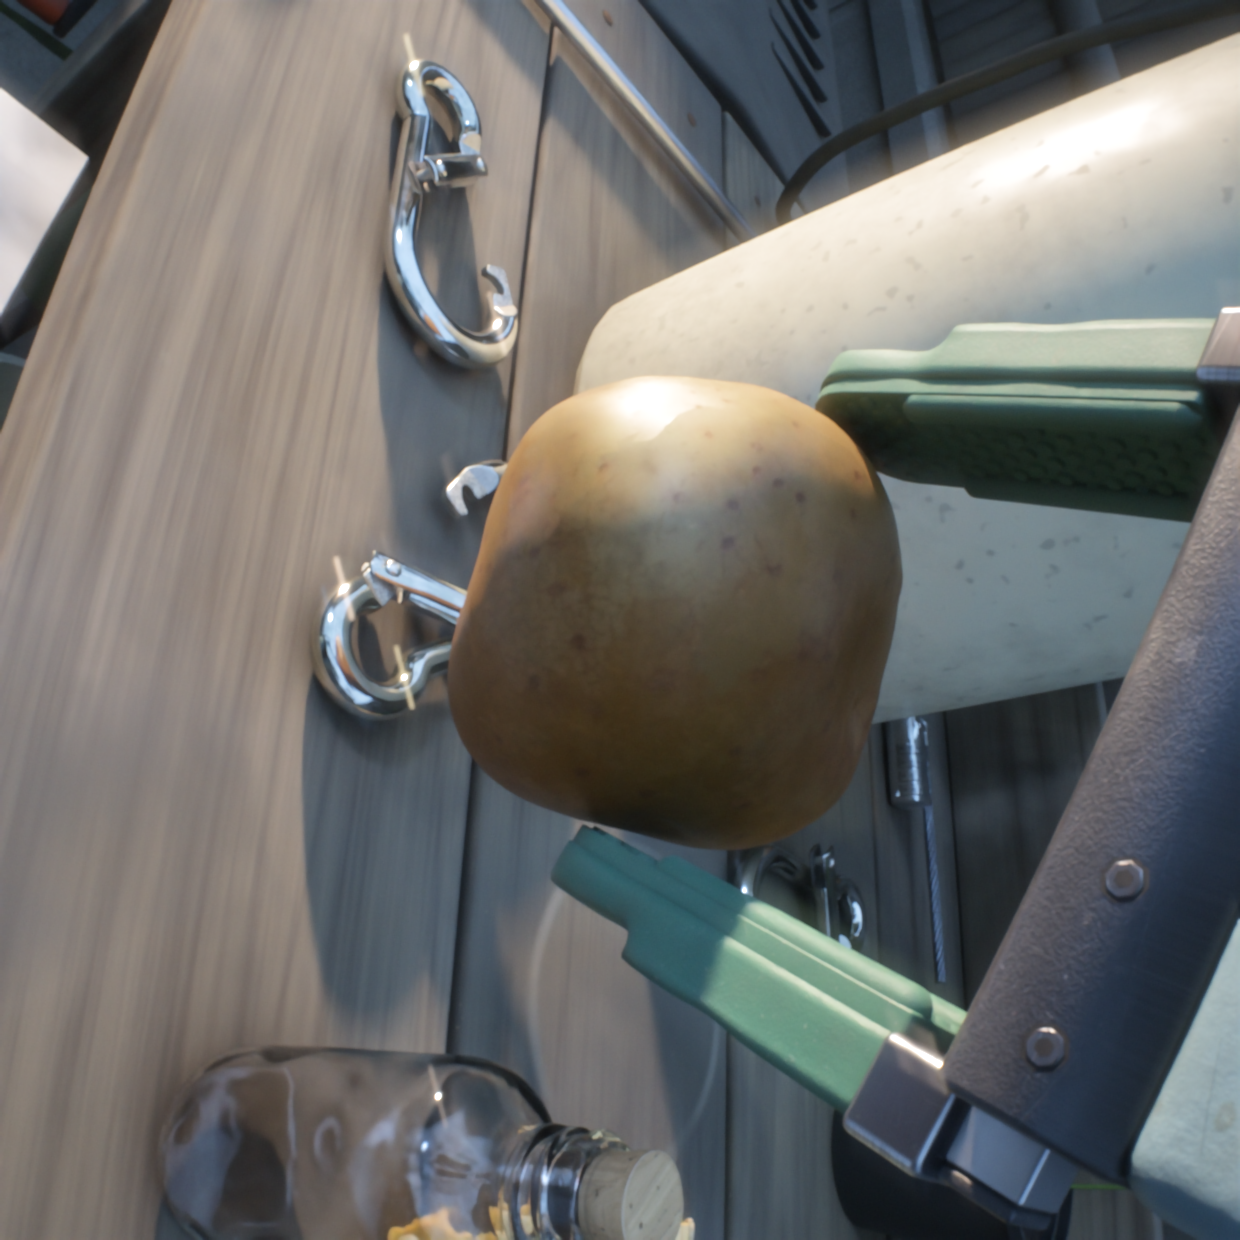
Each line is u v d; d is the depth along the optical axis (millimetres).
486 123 352
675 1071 325
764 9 692
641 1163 141
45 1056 173
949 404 159
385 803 252
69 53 1177
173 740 209
